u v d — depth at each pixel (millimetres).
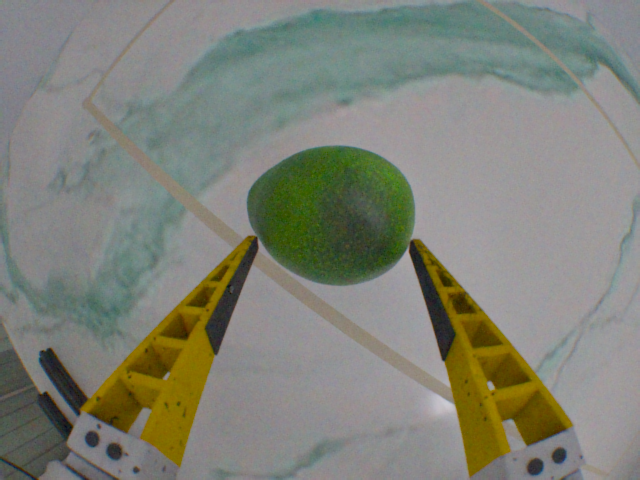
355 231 102
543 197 247
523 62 249
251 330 260
